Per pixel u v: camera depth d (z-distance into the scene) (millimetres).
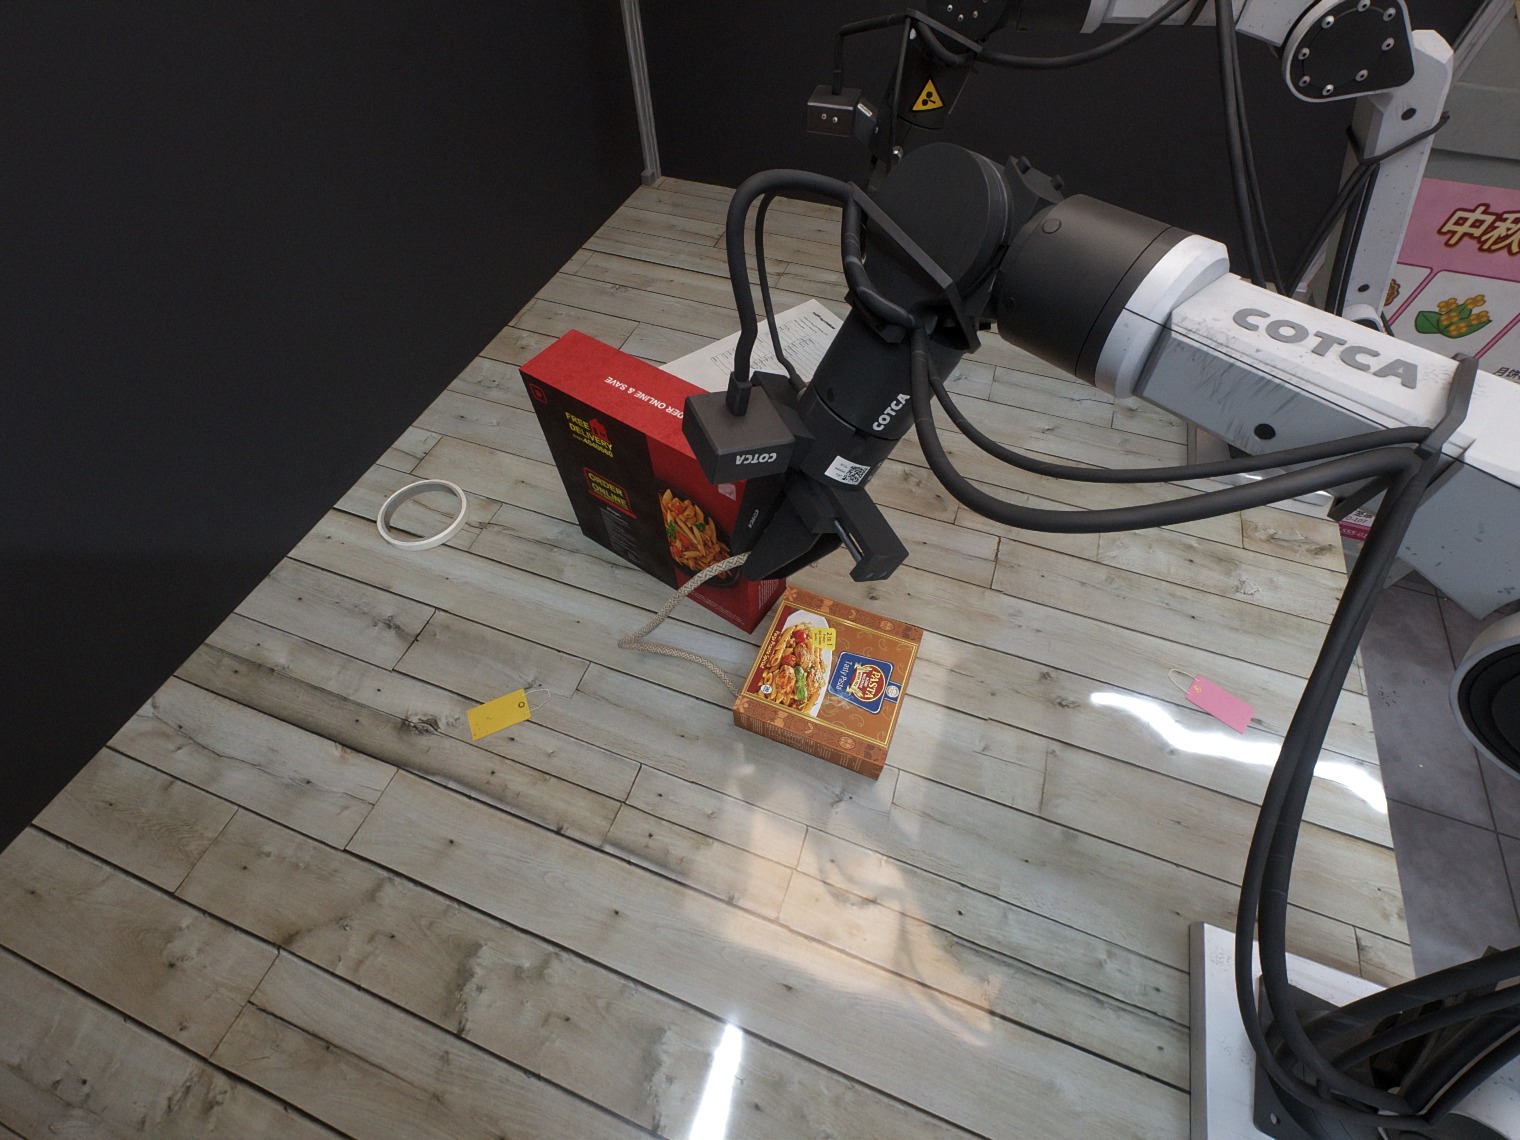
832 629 571
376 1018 444
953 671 588
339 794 529
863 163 990
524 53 777
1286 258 898
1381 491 185
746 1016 443
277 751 550
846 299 293
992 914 478
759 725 536
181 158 489
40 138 417
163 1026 442
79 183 440
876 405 311
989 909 479
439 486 707
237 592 627
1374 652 1545
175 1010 447
